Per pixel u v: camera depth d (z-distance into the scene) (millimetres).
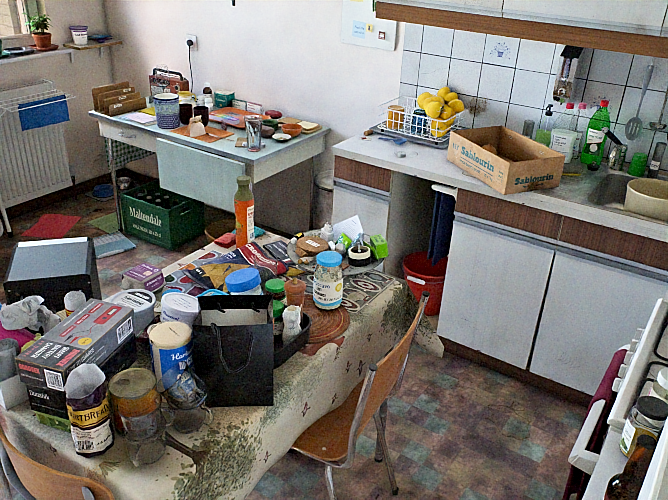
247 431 1498
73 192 4399
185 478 1348
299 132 3392
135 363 1659
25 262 2630
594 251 2422
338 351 1787
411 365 2955
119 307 1551
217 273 2022
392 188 2841
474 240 2689
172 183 3433
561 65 2712
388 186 2821
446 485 2355
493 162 2493
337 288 1870
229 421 1490
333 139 3603
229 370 1464
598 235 2397
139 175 4637
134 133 3540
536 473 2425
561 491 2356
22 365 1375
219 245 2230
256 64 3700
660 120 2652
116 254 3737
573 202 2440
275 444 1628
